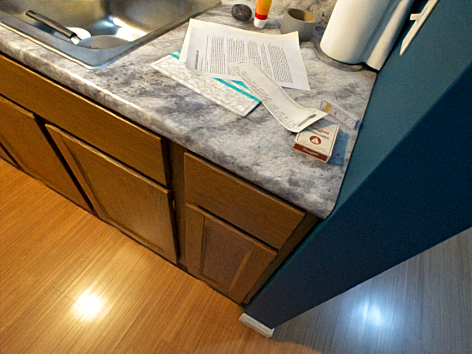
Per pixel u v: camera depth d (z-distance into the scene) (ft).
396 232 1.132
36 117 2.376
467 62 0.651
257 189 1.478
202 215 2.026
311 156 1.456
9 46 1.661
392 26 1.876
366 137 1.374
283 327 3.628
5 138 3.260
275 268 2.222
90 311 3.385
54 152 2.679
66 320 3.287
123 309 3.456
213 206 1.838
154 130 1.535
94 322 3.321
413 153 0.855
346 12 1.889
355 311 3.912
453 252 4.828
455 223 0.961
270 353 3.419
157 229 2.874
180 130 1.434
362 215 1.159
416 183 0.925
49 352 3.076
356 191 1.081
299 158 1.439
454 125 0.742
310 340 3.584
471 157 0.779
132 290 3.609
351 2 1.834
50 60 1.608
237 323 3.568
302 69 2.004
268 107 1.664
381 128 1.160
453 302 4.241
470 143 0.754
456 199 0.894
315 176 1.377
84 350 3.138
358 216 1.175
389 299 4.104
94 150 2.207
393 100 1.201
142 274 3.753
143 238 3.395
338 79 2.026
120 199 2.770
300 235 1.691
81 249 3.828
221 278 2.995
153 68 1.730
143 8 2.791
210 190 1.705
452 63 0.741
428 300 4.195
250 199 1.555
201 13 2.336
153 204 2.393
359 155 1.323
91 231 4.009
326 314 3.821
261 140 1.478
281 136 1.525
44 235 3.864
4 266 3.539
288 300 2.311
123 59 1.737
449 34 0.893
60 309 3.347
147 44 1.896
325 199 1.293
